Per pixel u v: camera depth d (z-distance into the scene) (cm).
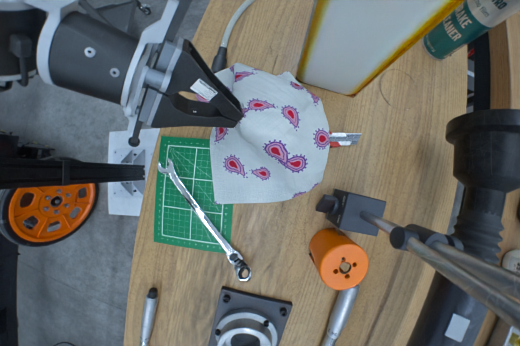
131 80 10.4
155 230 26.2
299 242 26.6
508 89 23.2
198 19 116.0
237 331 21.9
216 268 26.4
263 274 26.4
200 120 16.9
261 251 26.5
